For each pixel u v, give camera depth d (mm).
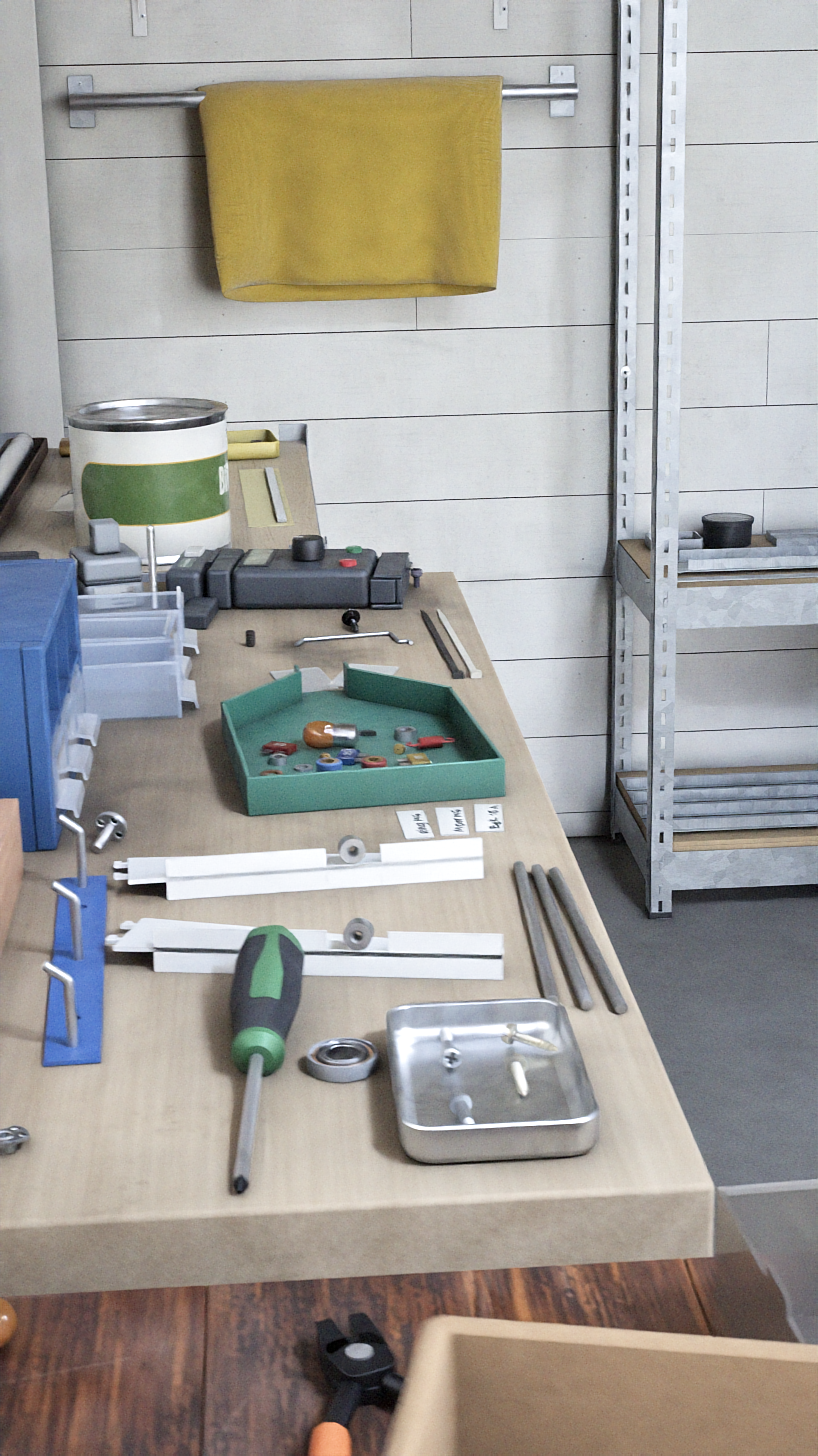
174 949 1024
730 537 3533
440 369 3558
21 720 1170
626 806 3645
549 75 3431
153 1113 884
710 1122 2771
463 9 3392
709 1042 3002
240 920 1088
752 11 3424
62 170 3420
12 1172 838
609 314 3551
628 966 3266
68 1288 811
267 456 2450
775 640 3739
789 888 3568
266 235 3344
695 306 3557
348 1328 728
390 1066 906
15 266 3399
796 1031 3031
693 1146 848
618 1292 746
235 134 3285
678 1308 736
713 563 3381
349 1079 908
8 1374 706
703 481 3646
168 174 3434
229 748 1346
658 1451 319
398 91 3300
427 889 1125
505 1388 320
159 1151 852
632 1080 904
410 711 1436
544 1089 892
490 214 3333
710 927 3410
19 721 1170
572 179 3482
